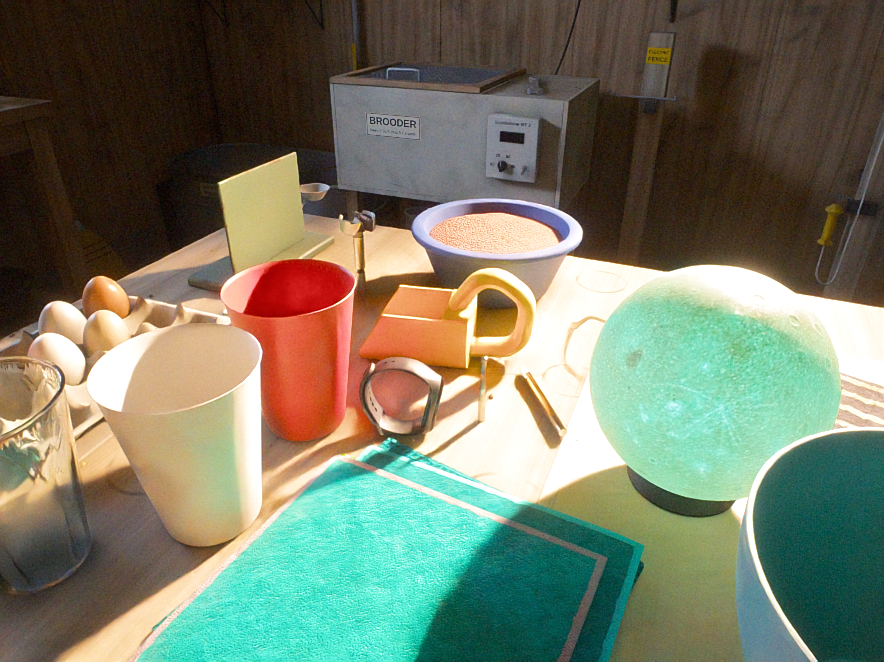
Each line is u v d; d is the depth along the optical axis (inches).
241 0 107.35
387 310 23.91
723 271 14.49
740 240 93.13
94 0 92.20
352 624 13.00
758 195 89.25
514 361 22.59
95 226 100.61
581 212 101.01
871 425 18.37
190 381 15.87
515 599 13.50
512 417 19.75
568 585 13.81
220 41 112.83
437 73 93.08
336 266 18.54
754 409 12.75
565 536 15.12
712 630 13.20
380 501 16.08
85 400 19.66
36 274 92.63
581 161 83.63
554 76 86.03
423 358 21.85
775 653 8.43
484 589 13.76
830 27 76.79
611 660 12.63
